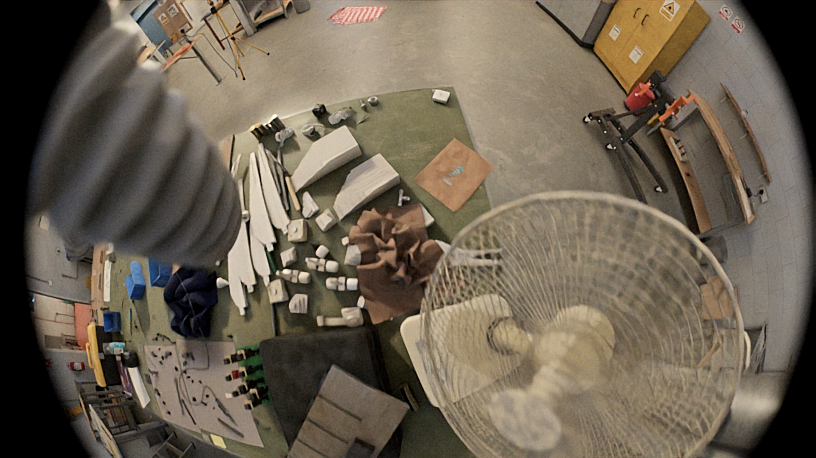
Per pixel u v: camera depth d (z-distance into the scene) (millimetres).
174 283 501
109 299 532
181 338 527
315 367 433
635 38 1273
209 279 548
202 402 464
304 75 1877
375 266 538
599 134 1668
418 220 603
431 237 616
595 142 1641
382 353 536
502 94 1750
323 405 399
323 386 411
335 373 419
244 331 549
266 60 2038
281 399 409
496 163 1567
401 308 570
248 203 651
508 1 2418
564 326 244
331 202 644
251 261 593
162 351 502
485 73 1824
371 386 423
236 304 562
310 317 565
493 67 1853
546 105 1732
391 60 1881
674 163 1636
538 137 1633
